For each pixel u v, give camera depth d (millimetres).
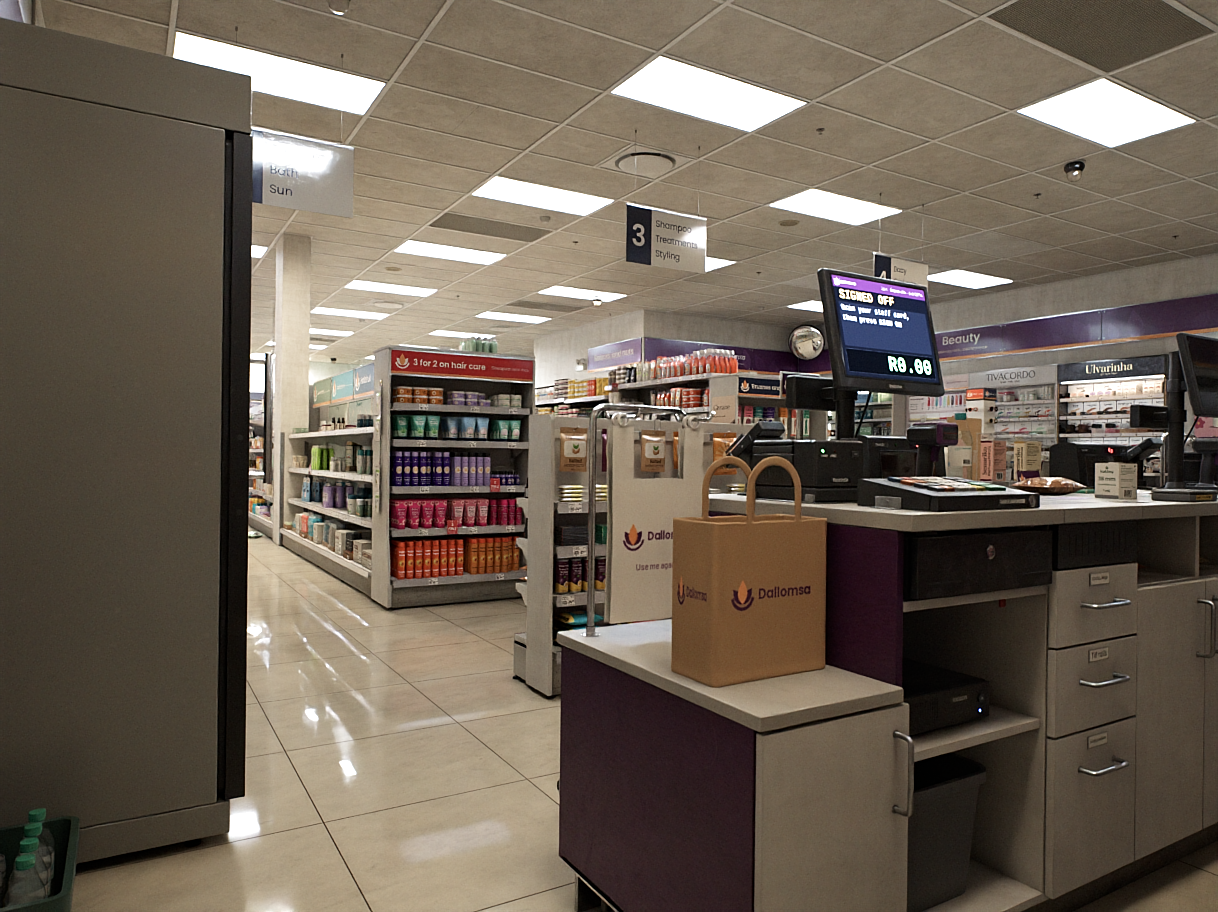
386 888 1852
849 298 1765
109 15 4330
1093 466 2579
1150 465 9203
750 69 4843
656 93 5163
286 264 8578
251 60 4794
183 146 1987
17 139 1818
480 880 1892
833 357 1715
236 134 2047
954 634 1826
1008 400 10805
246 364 2063
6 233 1809
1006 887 1666
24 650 1831
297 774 2500
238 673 2058
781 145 6011
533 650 3389
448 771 2539
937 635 1864
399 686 3458
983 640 1764
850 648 1503
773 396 6793
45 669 1851
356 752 2690
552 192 7132
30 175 1830
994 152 6092
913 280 7257
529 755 2683
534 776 2508
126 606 1932
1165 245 8640
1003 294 11087
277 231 8530
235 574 2053
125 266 1926
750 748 1255
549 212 7742
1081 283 10184
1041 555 1602
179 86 1982
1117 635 1750
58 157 1857
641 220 5765
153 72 1953
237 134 2049
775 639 1453
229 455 2045
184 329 1991
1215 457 2515
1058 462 2588
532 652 3397
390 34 4489
